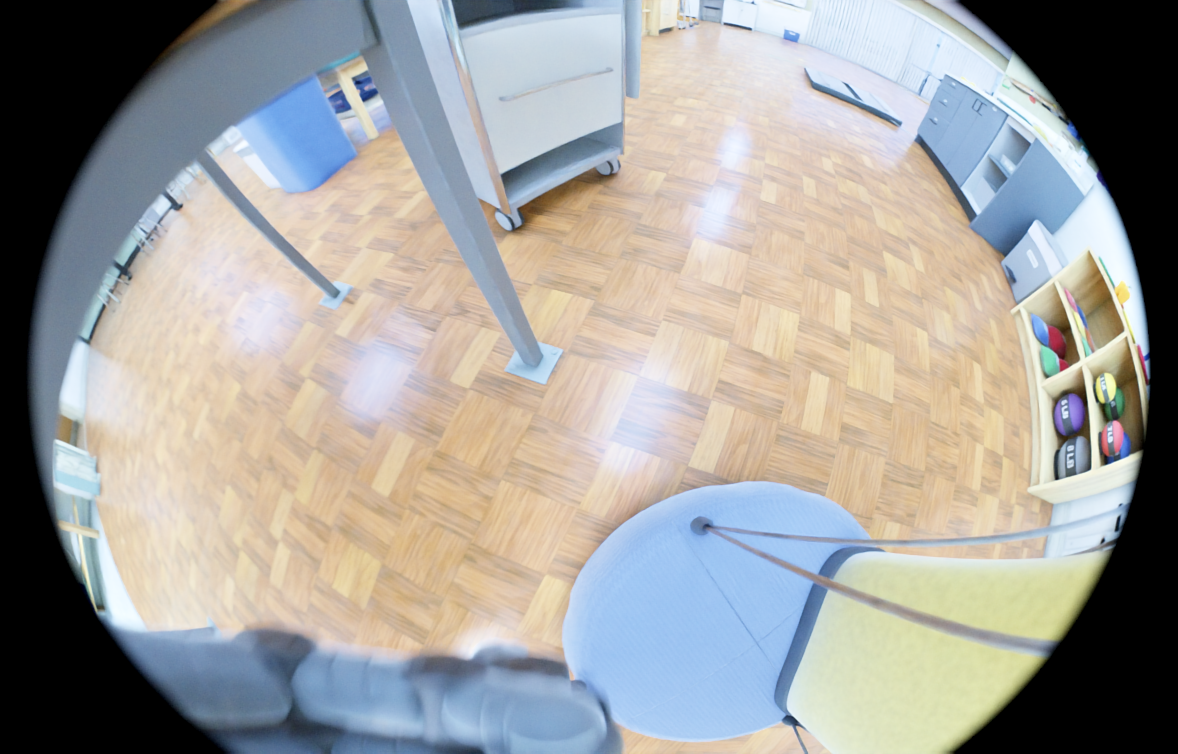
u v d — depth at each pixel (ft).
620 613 1.232
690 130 3.606
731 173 3.170
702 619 1.192
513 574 1.823
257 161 3.232
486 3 1.433
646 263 2.656
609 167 2.999
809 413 2.124
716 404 2.189
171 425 2.288
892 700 0.345
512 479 2.061
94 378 3.083
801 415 2.123
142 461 2.073
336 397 2.328
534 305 2.541
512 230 2.878
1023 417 1.849
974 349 2.225
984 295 2.504
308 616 1.605
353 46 0.318
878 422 2.053
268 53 0.175
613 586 1.303
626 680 1.078
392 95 0.529
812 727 0.564
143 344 3.000
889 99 6.300
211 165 0.958
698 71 5.006
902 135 4.429
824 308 2.446
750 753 1.023
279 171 3.274
